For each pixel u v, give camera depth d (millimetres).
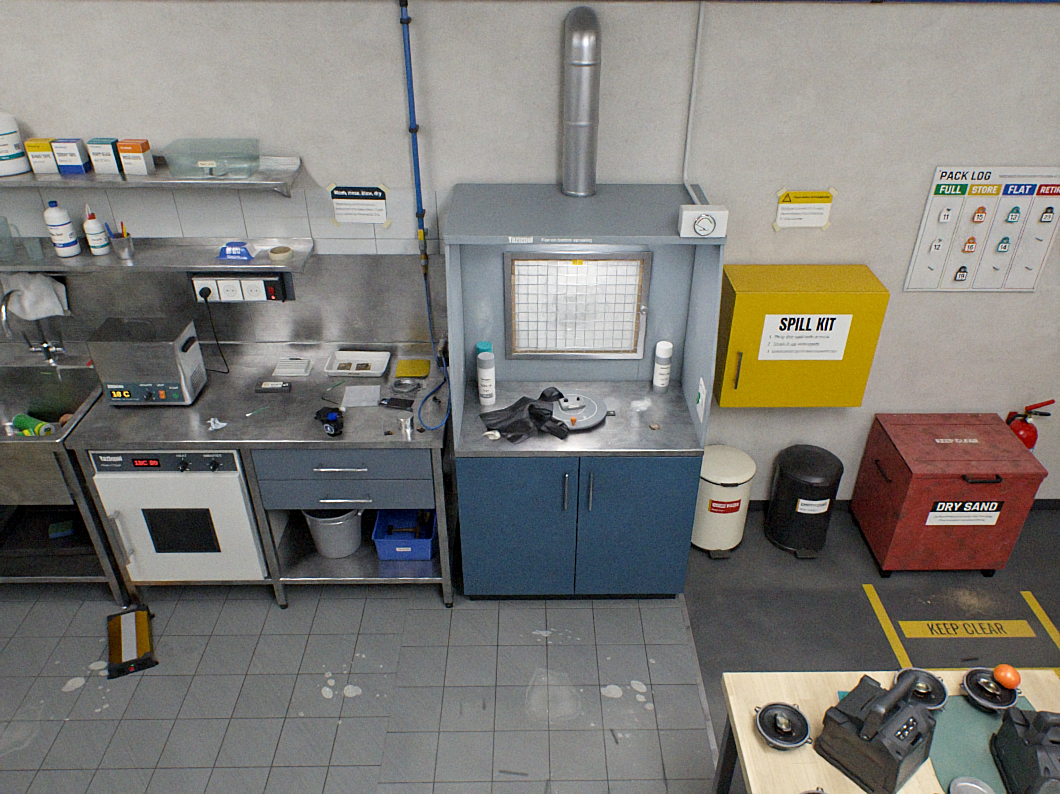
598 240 2723
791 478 3665
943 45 2930
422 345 3534
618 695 3181
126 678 3227
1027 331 3579
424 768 2915
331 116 3024
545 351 3415
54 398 3538
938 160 3157
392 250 3317
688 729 3060
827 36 2906
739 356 3243
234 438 3031
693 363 3219
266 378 3391
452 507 3834
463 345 3323
